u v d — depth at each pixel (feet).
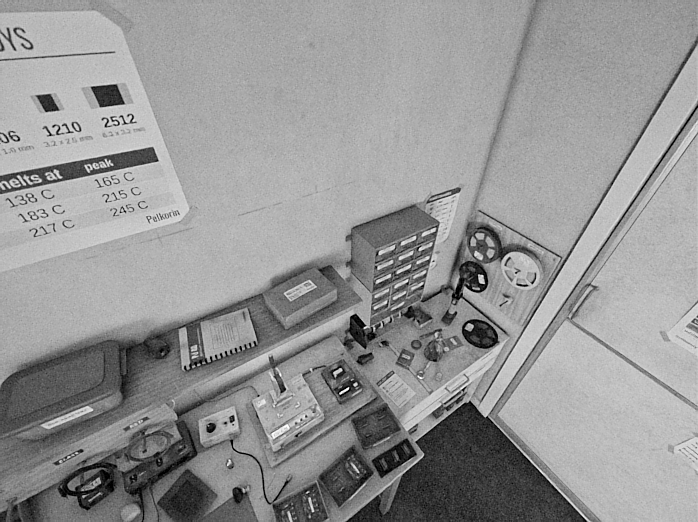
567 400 5.084
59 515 3.177
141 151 2.236
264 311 3.431
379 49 2.800
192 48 2.080
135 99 2.061
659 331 3.690
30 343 2.538
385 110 3.193
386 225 3.905
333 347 4.711
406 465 3.573
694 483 3.949
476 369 5.468
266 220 3.131
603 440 4.797
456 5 2.982
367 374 4.859
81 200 2.200
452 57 3.291
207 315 3.379
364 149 3.317
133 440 2.678
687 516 4.159
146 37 1.930
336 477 3.436
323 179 3.238
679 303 3.444
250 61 2.304
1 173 1.905
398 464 3.556
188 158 2.431
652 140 3.067
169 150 2.331
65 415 2.381
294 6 2.267
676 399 3.791
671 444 4.014
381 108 3.153
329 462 3.579
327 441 3.743
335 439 3.761
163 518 3.177
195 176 2.532
